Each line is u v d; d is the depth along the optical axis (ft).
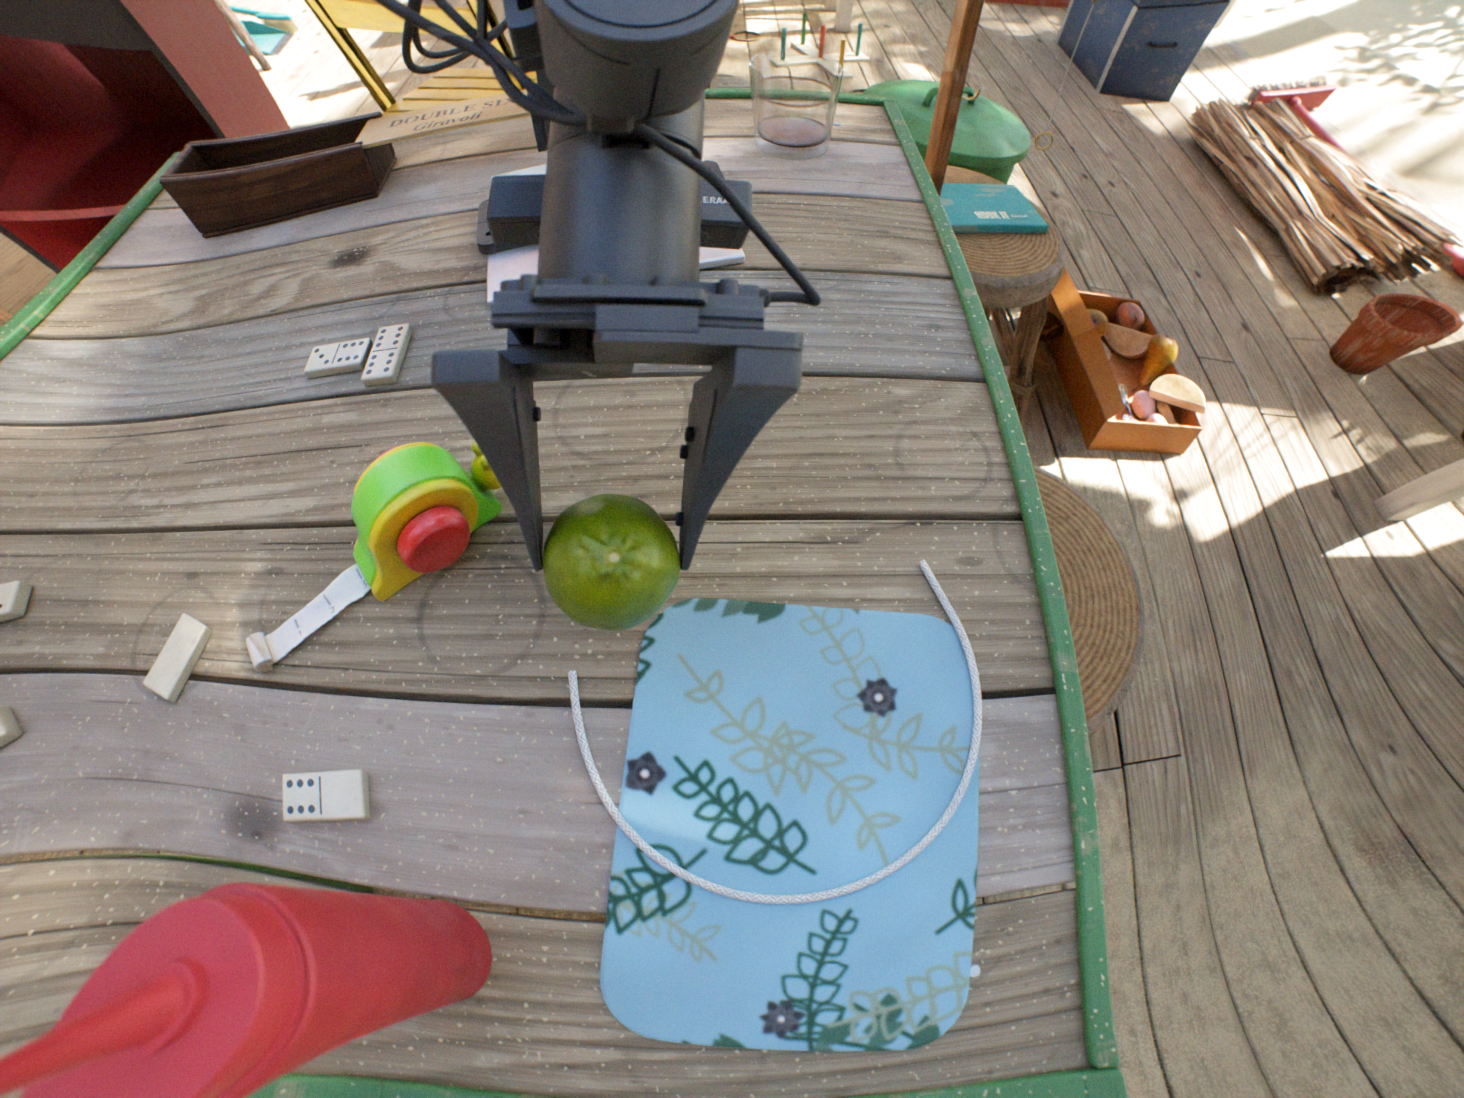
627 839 1.004
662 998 0.888
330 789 0.997
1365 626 3.701
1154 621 3.757
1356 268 5.136
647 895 0.964
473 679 1.128
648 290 0.623
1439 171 6.394
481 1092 0.792
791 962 0.914
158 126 4.510
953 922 0.934
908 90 3.999
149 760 1.027
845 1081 0.826
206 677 1.131
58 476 1.345
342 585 1.187
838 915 0.947
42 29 3.819
